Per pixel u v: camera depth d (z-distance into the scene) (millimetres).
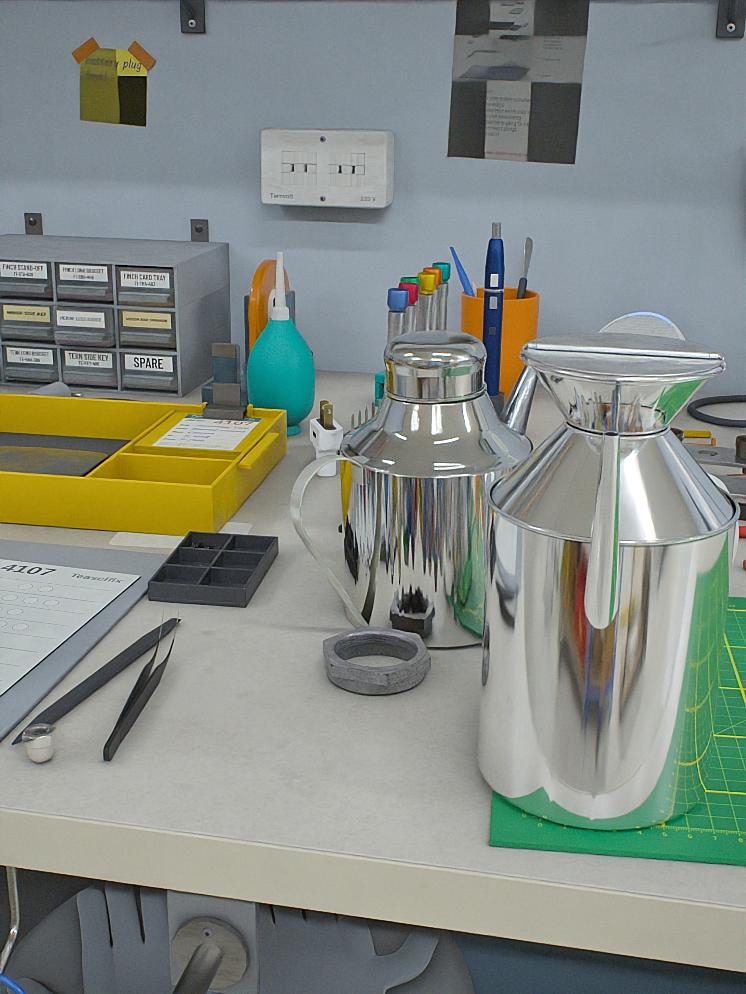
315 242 1277
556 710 512
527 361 501
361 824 534
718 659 527
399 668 639
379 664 675
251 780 565
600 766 514
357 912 520
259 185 1271
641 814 522
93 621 715
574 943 503
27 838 543
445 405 675
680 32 1149
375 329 1291
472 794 557
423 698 640
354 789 559
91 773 569
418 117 1219
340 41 1212
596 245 1221
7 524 869
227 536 822
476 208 1234
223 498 863
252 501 921
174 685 650
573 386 489
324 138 1207
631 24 1155
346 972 860
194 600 745
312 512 900
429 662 651
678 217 1198
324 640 669
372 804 548
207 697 638
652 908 491
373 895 516
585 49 1169
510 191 1222
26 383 1230
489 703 543
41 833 541
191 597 745
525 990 1498
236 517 888
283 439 1019
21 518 866
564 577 494
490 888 503
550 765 521
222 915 609
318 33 1214
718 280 1208
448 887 507
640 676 501
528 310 1169
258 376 1055
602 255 1223
